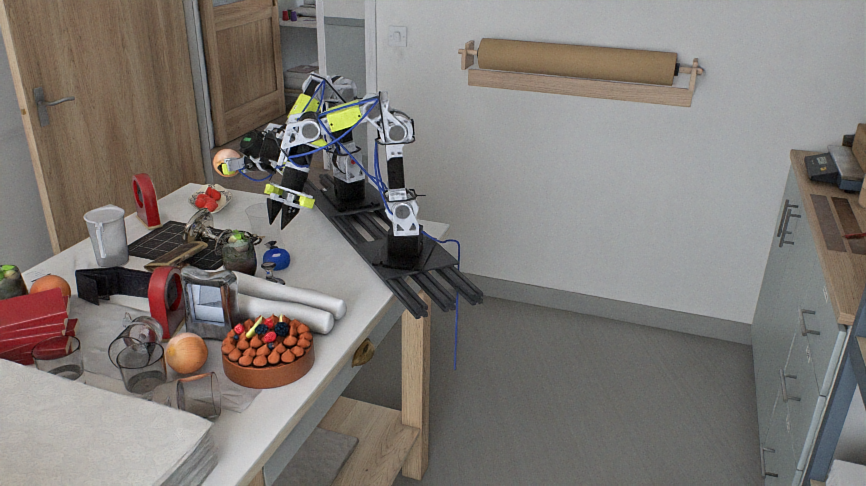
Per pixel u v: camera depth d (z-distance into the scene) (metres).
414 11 3.082
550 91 3.005
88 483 1.034
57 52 2.813
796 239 2.414
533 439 2.590
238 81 5.637
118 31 3.095
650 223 3.104
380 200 2.147
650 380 2.916
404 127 1.650
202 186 2.243
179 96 3.541
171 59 3.442
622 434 2.620
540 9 2.900
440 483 2.389
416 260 1.777
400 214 1.741
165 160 3.519
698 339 3.193
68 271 1.797
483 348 3.109
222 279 1.445
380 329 1.793
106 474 1.051
